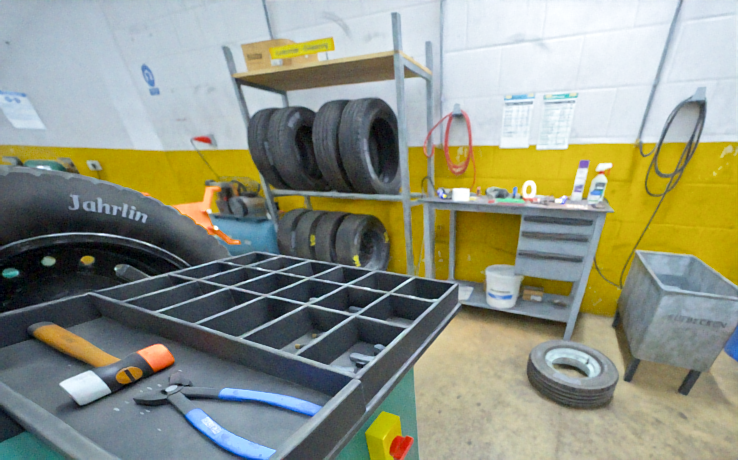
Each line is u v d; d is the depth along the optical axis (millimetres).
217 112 2851
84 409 320
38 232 496
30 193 474
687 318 1328
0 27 2508
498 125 1994
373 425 511
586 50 1653
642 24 1526
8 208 457
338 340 403
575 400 1405
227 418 311
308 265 678
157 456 269
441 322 512
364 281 584
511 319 2281
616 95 1695
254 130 2086
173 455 270
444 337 2024
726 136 1604
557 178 2011
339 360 407
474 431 1301
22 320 435
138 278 566
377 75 1925
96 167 3115
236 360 391
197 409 308
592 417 1383
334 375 315
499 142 2041
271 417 313
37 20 2603
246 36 2374
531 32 1706
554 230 1660
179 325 408
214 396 331
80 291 628
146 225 612
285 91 2359
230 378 370
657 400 1492
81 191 524
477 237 2440
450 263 2573
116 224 572
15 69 2627
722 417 1394
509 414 1394
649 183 1831
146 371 361
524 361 1782
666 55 1546
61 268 614
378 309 482
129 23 2748
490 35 1783
